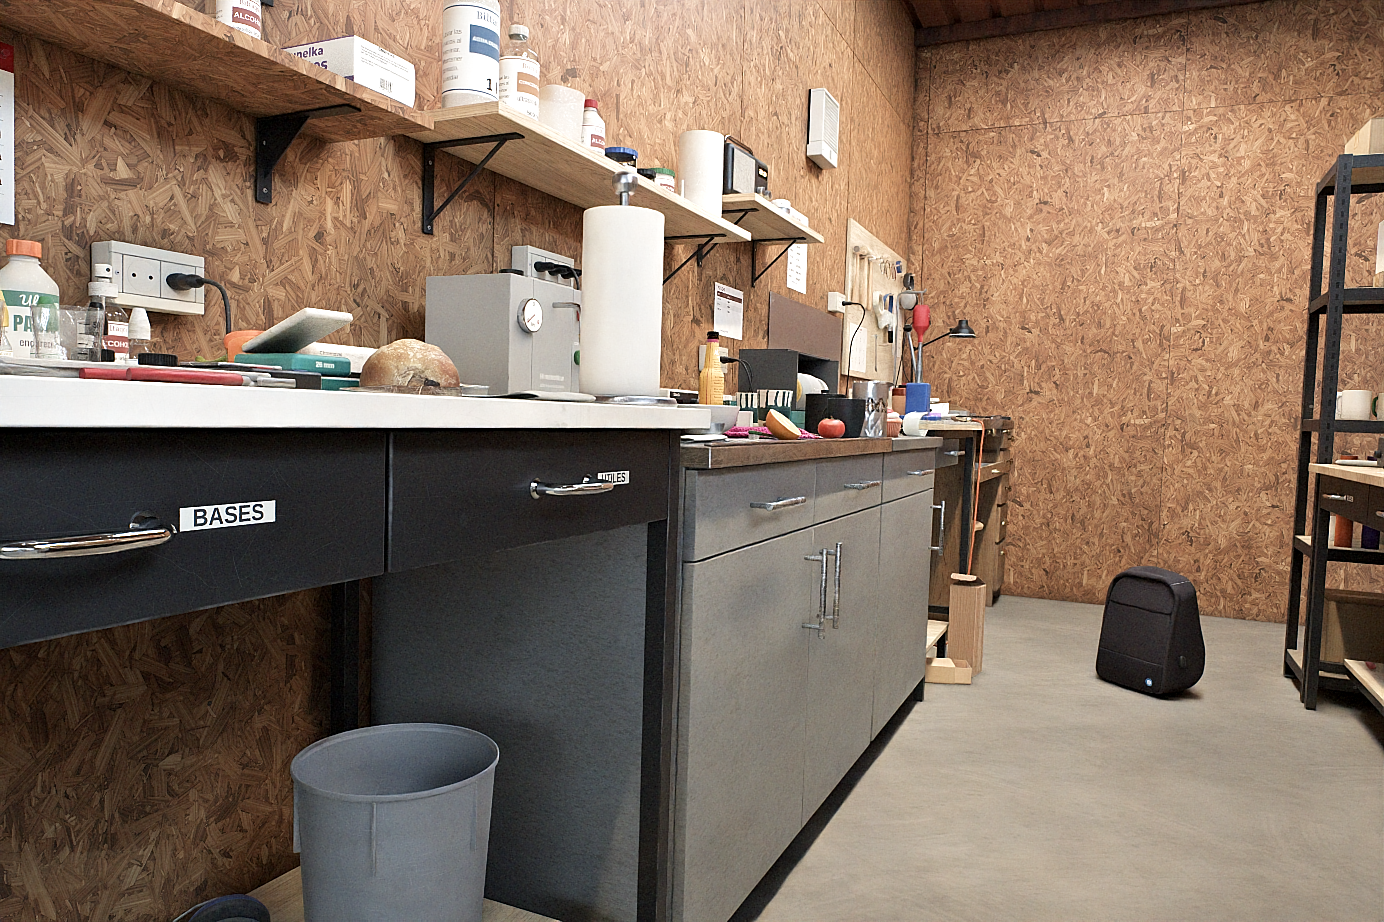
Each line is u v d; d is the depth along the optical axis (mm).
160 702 1196
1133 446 4625
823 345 3719
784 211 2756
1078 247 4696
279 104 1218
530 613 1396
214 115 1222
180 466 559
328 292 1414
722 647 1391
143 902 1188
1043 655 3635
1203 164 4449
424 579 1479
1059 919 1684
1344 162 2981
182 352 1199
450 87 1477
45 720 1066
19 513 477
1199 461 4506
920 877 1826
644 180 1840
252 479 606
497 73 1509
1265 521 4399
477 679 1443
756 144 2971
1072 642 3871
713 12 2623
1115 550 4678
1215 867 1902
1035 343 4799
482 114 1423
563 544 1367
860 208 4139
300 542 645
